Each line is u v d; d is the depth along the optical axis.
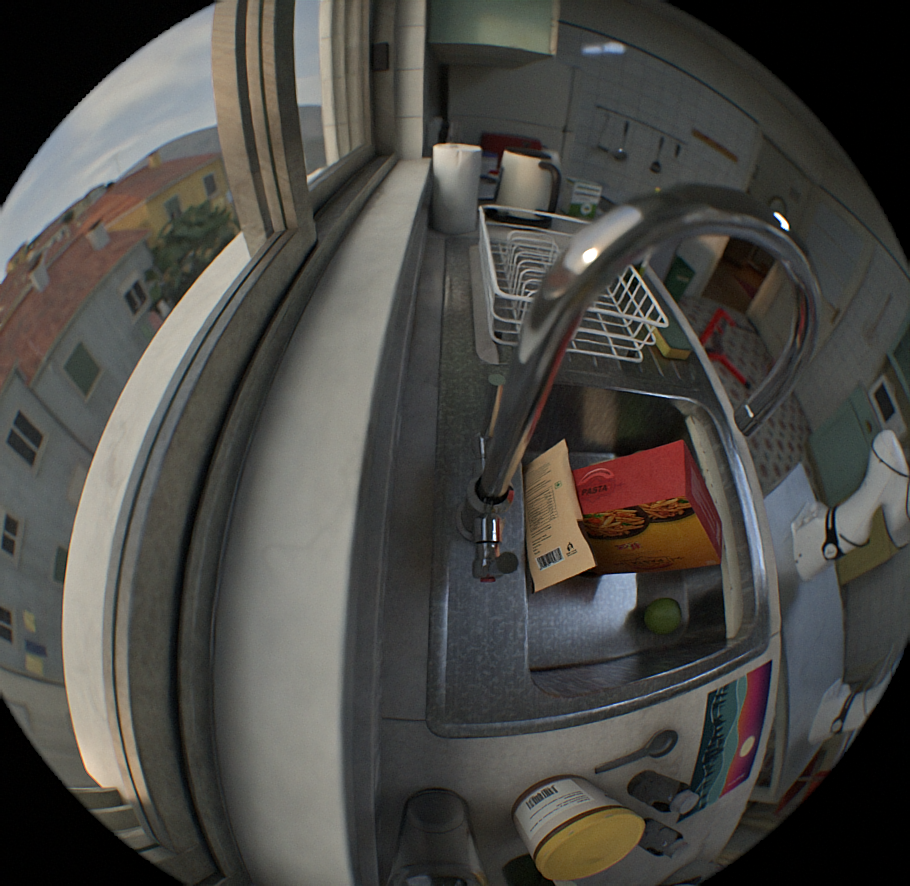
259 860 0.054
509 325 0.529
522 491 0.387
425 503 0.378
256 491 0.197
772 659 0.244
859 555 0.744
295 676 0.144
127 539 0.110
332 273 0.316
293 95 0.143
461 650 0.299
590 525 0.358
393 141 0.547
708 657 0.272
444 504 0.374
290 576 0.173
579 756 0.231
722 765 0.170
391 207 0.417
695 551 0.327
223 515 0.180
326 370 0.246
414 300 0.511
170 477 0.138
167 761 0.069
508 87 0.805
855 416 0.910
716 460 0.447
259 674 0.142
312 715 0.134
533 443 0.592
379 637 0.277
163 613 0.118
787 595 0.376
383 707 0.267
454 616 0.317
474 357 0.484
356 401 0.232
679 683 0.260
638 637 0.442
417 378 0.465
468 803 0.206
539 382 0.160
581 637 0.450
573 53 0.724
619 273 0.105
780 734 0.212
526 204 0.676
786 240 0.059
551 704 0.267
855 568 0.754
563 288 0.116
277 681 0.142
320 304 0.288
